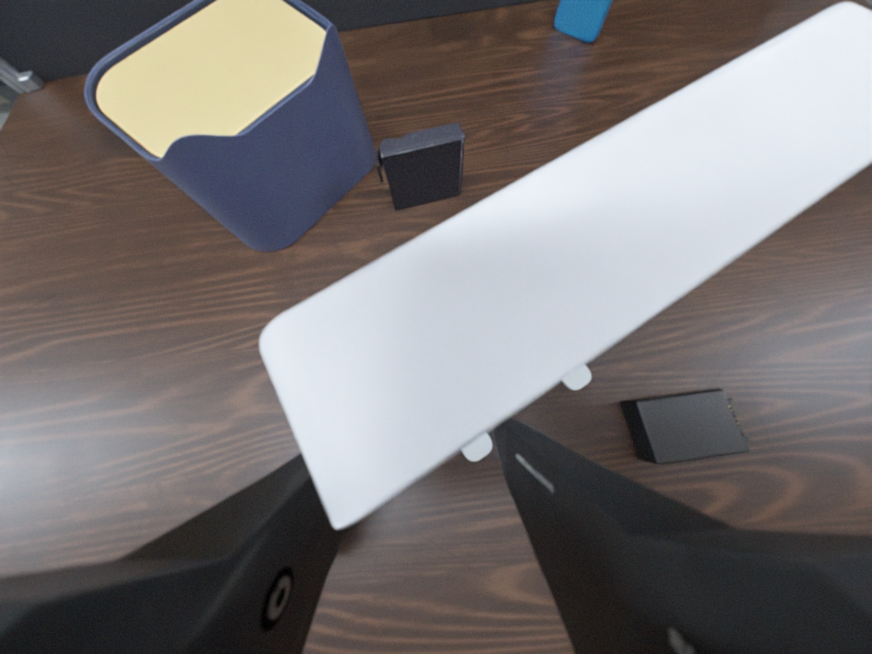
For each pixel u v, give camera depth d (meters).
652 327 0.262
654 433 0.212
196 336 0.285
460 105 0.372
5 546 0.232
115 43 0.417
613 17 0.416
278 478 0.058
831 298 0.261
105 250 0.328
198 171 0.212
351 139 0.295
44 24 0.386
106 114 0.213
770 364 0.245
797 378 0.240
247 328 0.285
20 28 0.386
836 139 0.053
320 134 0.264
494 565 0.210
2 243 0.341
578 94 0.367
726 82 0.059
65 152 0.388
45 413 0.268
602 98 0.362
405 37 0.428
